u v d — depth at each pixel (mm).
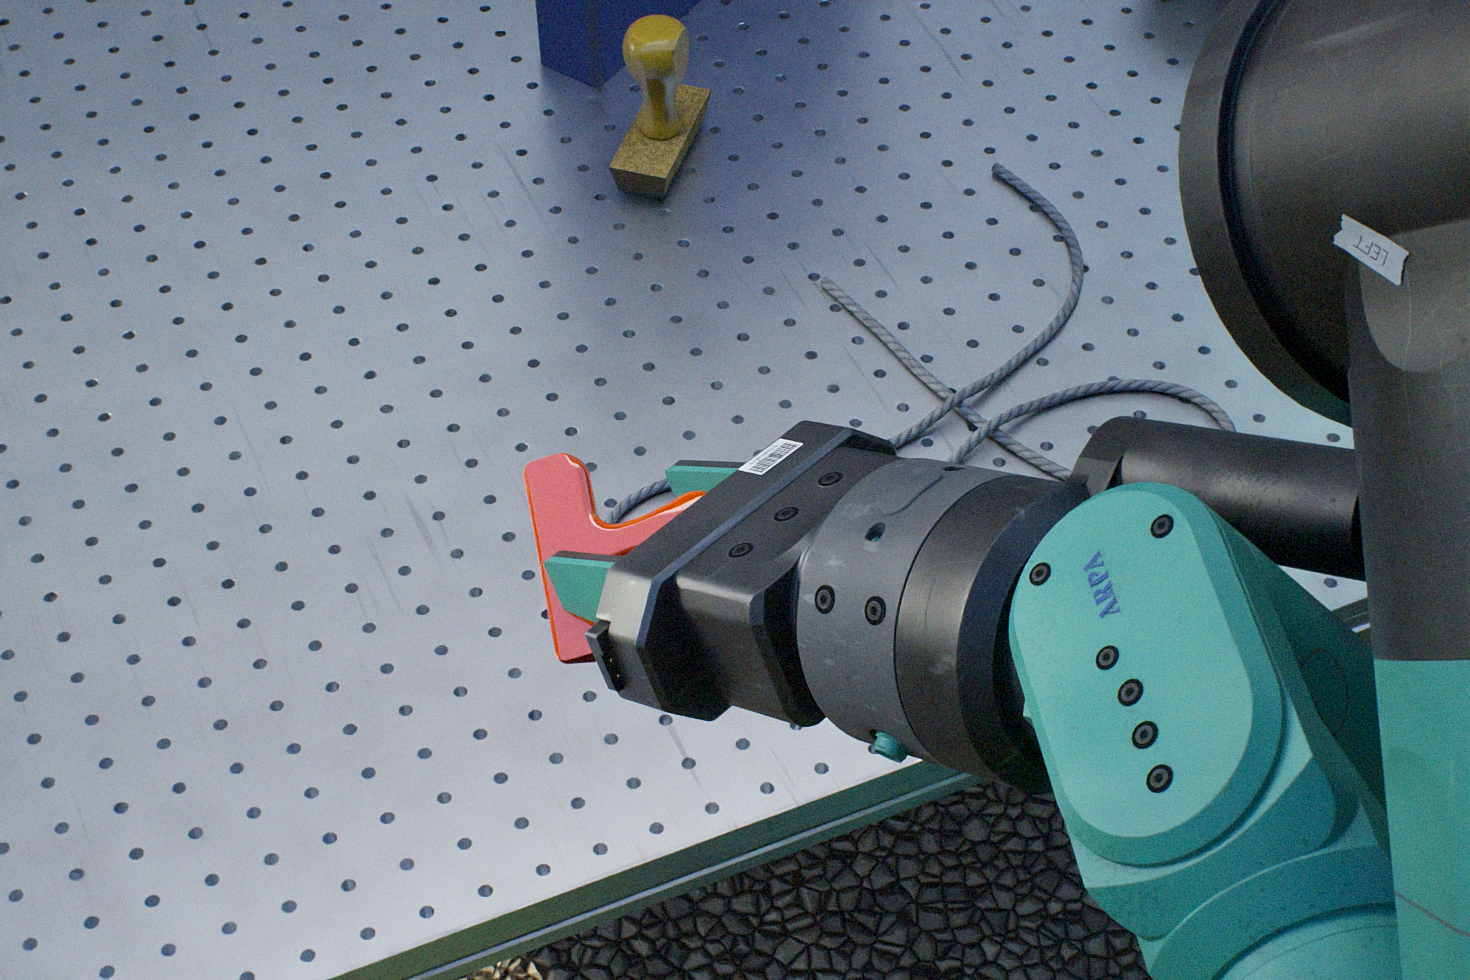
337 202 1337
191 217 1330
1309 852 590
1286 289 476
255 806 1075
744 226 1318
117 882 1050
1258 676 603
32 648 1135
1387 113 444
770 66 1407
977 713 698
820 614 735
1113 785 613
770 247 1307
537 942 1082
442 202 1335
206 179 1350
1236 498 685
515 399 1236
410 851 1058
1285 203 468
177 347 1264
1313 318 476
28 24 1444
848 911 1877
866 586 722
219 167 1356
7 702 1114
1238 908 594
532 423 1225
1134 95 1385
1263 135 471
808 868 1903
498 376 1247
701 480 871
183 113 1388
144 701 1117
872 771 1082
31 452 1217
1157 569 636
